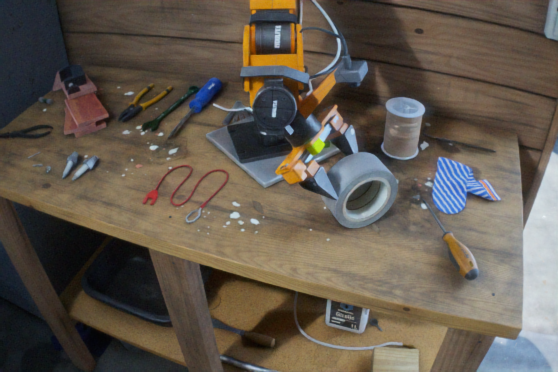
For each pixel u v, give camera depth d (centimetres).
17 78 117.7
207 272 136.0
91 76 127.6
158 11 116.5
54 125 107.3
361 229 78.6
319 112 107.8
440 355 76.4
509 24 88.5
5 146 101.1
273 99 61.5
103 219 81.3
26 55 118.8
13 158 97.0
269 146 93.5
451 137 99.7
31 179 90.8
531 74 93.0
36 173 92.3
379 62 106.0
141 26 121.1
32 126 105.6
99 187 88.3
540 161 103.5
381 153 95.2
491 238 75.9
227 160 94.1
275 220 80.7
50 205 84.7
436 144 97.6
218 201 84.7
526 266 183.4
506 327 62.2
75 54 135.1
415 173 90.0
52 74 131.2
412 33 98.2
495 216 80.1
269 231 78.7
